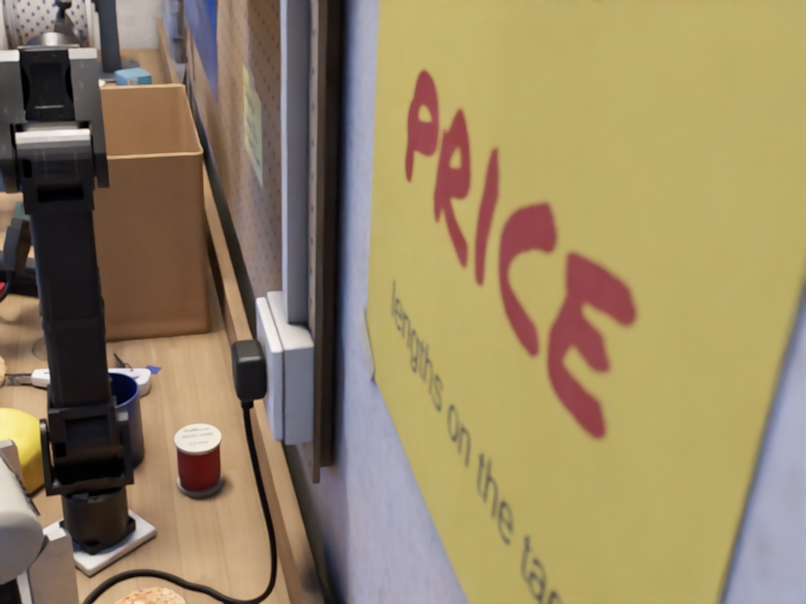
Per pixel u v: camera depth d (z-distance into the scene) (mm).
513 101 404
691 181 285
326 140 731
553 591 407
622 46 316
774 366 255
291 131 732
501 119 418
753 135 256
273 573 914
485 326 457
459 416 504
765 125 251
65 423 960
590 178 345
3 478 832
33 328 1366
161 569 995
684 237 291
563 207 367
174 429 1190
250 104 1027
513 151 408
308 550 927
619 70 319
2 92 857
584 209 351
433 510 560
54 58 882
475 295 467
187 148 1521
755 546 272
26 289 1455
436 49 494
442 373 526
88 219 894
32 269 1406
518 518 437
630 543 340
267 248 997
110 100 1464
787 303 248
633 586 340
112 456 982
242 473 1127
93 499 977
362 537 773
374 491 719
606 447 351
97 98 877
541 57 374
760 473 267
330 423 850
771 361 256
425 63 513
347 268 744
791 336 250
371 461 720
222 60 1246
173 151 1523
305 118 730
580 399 368
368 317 686
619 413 339
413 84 537
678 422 303
